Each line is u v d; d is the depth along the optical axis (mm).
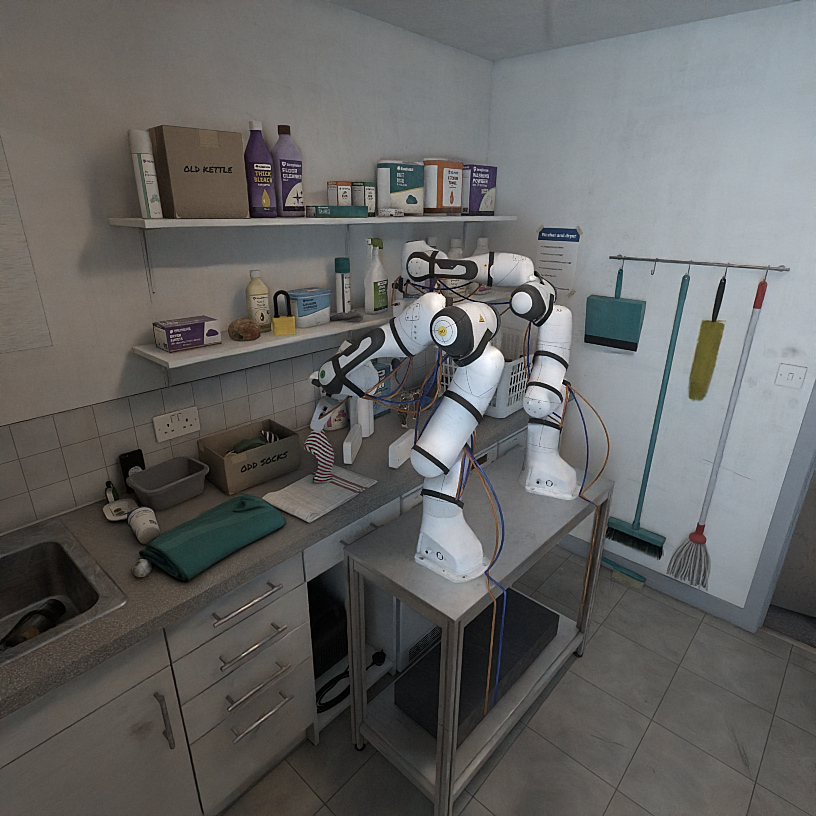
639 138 2106
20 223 1046
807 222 1827
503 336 2790
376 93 1979
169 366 1408
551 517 1668
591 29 1980
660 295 2212
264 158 1543
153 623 1142
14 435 1380
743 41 1811
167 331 1463
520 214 2537
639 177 2144
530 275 1661
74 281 1399
